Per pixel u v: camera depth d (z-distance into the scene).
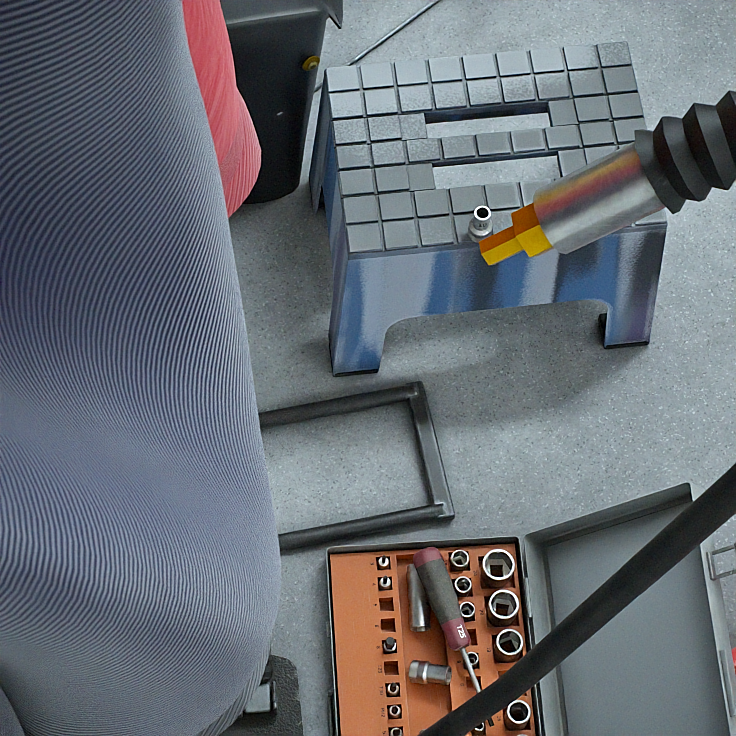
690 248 1.822
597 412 1.737
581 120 1.606
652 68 1.923
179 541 0.374
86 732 0.457
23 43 0.283
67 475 0.323
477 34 1.940
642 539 1.575
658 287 1.801
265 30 1.594
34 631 0.326
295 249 1.814
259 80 1.642
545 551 1.650
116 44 0.294
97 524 0.328
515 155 1.594
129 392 0.402
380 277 1.584
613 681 1.552
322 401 1.720
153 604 0.360
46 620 0.323
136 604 0.352
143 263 0.385
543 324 1.780
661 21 1.952
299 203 1.839
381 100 1.612
